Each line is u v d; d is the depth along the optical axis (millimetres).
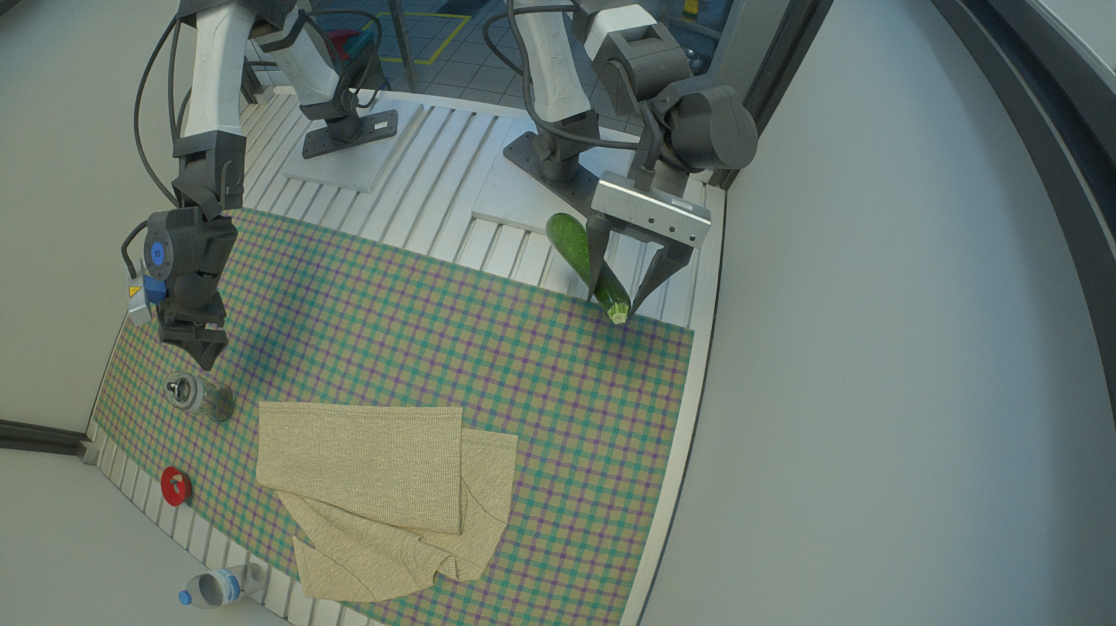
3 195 283
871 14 253
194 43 560
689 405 582
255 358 581
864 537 175
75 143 384
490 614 464
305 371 579
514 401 578
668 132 357
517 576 488
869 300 250
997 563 83
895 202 230
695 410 579
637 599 477
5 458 285
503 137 749
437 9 2236
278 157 735
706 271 661
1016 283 113
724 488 408
